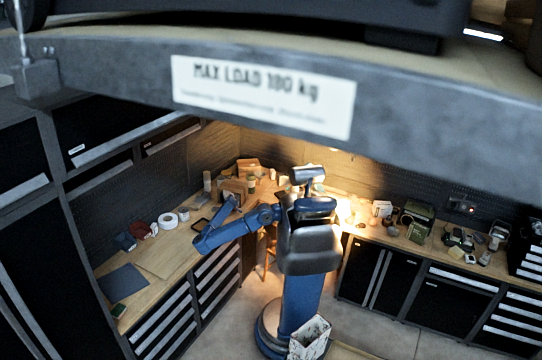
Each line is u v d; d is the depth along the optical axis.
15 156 0.987
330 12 0.350
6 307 1.035
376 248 2.607
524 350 2.286
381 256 2.592
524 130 0.212
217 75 0.325
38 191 1.102
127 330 1.775
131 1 0.467
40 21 0.547
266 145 3.335
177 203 2.791
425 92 0.239
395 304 2.761
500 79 0.281
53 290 1.251
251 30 0.453
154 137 2.062
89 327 1.490
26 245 1.097
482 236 2.502
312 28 0.528
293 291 2.157
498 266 2.240
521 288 2.103
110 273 2.080
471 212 2.551
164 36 0.384
